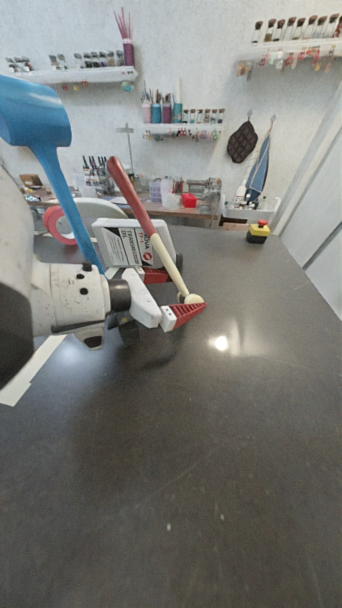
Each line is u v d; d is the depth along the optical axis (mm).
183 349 287
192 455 187
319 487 171
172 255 440
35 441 194
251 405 225
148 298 203
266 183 1386
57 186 232
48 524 152
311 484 172
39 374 252
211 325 327
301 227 1202
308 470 180
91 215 1044
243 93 1058
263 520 155
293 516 157
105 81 1134
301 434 203
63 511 157
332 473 179
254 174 1290
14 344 57
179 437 199
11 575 133
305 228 1156
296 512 159
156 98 1147
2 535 147
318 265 945
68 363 265
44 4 957
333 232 872
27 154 1574
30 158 1599
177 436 200
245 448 193
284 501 164
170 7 890
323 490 170
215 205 988
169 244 416
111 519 154
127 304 200
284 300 386
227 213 1273
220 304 372
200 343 296
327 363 272
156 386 241
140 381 246
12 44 1091
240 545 145
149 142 1334
